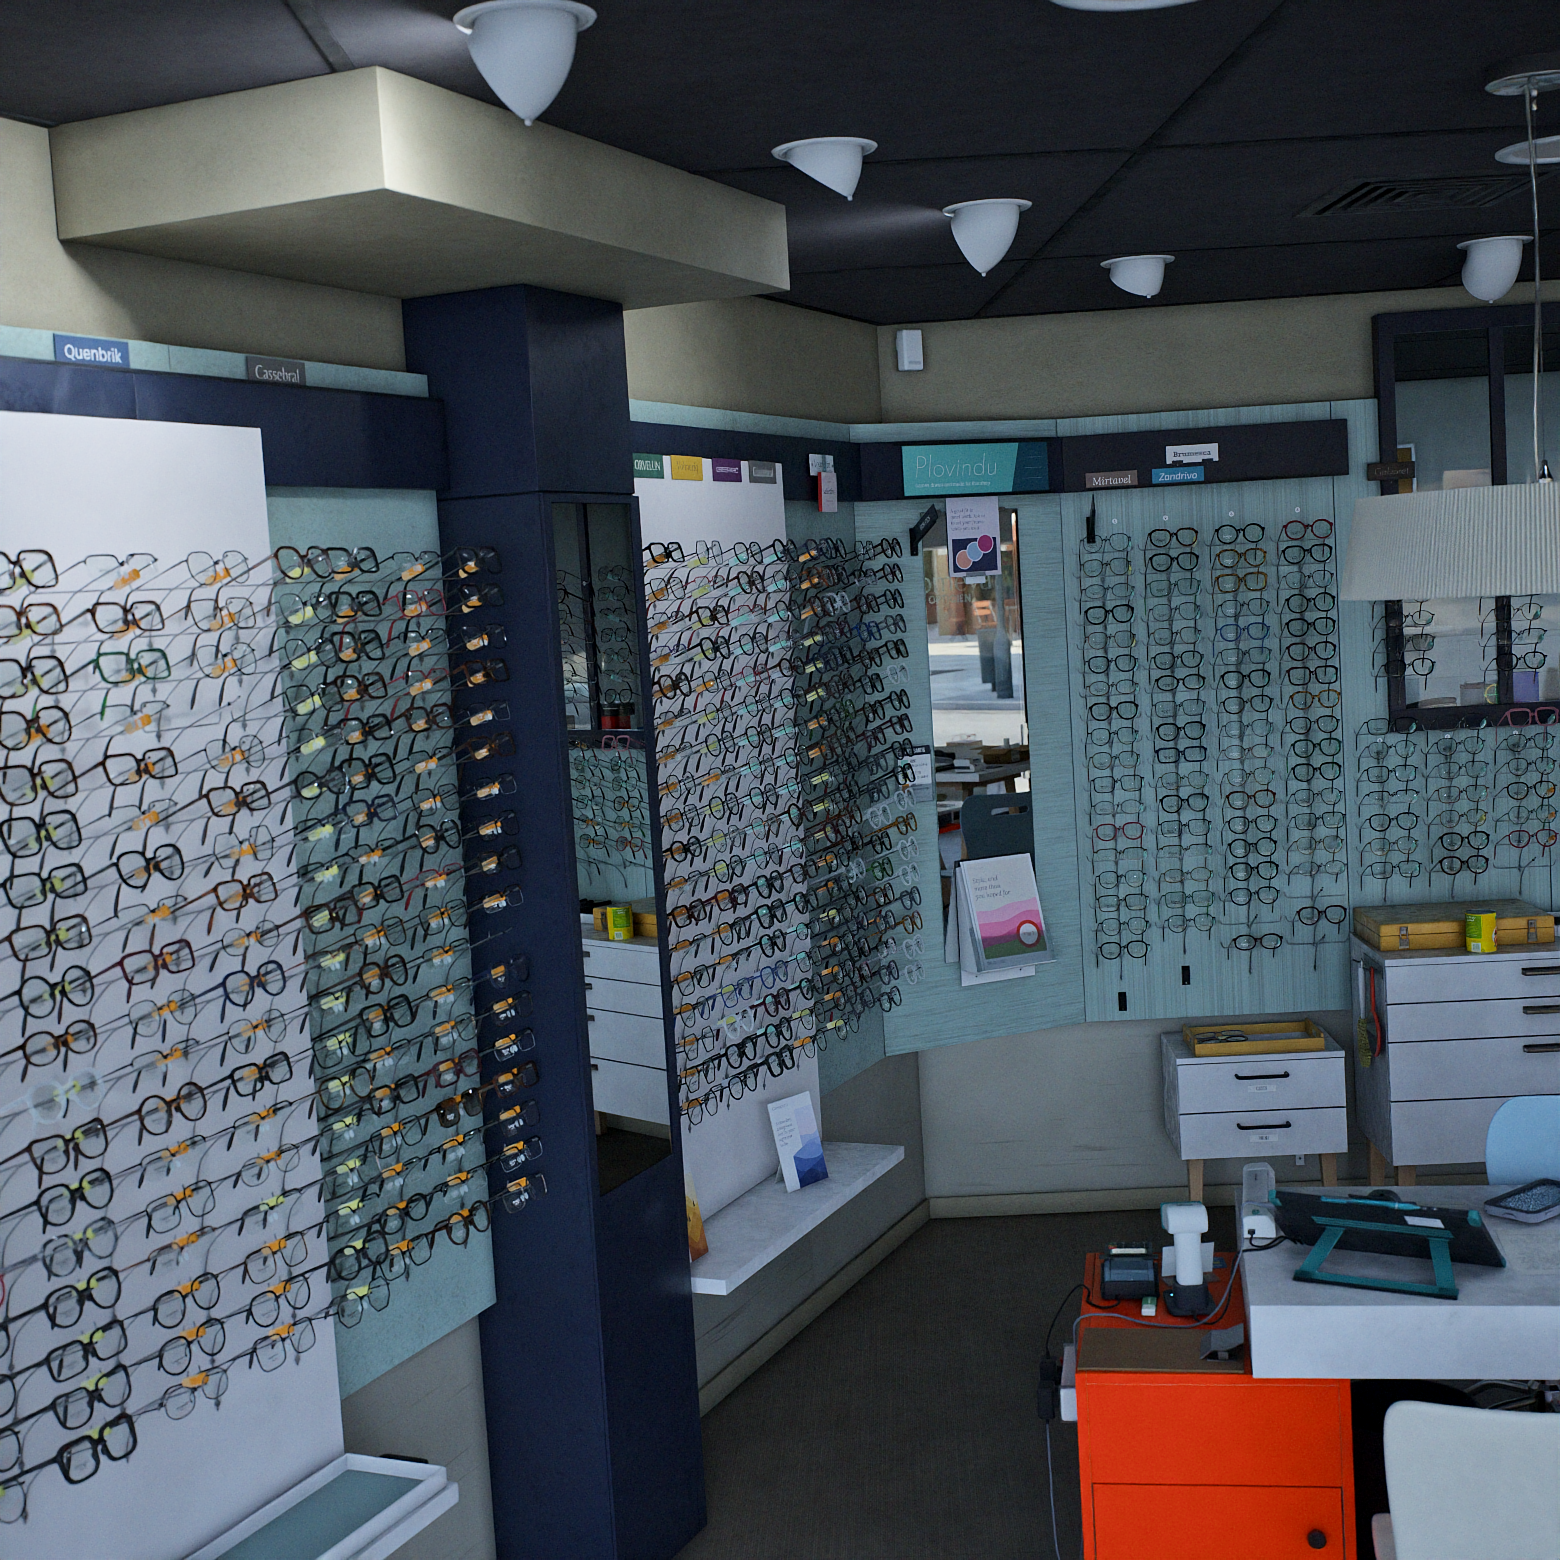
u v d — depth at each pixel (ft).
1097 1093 19.466
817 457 16.909
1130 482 18.682
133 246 9.879
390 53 8.671
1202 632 18.883
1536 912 18.154
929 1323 16.876
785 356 17.059
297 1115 10.553
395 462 11.585
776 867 15.909
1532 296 18.612
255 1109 10.255
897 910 18.338
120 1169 9.390
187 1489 9.754
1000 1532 13.130
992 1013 18.818
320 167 8.990
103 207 9.476
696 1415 13.372
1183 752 18.541
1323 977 19.112
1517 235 15.830
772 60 9.174
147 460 9.640
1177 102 10.512
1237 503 18.763
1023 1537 13.043
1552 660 29.179
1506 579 9.514
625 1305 12.549
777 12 8.409
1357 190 13.496
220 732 10.070
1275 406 18.668
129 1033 9.460
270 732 10.416
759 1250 13.956
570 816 12.064
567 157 10.274
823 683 15.703
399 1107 11.673
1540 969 17.587
